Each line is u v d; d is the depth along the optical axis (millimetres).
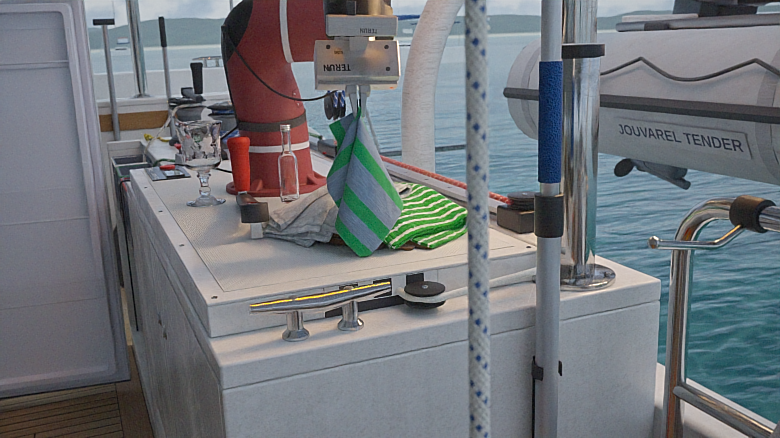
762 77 1800
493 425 968
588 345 1002
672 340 958
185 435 1290
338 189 1039
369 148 1021
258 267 1000
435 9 1988
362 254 1022
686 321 948
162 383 1648
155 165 2271
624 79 2234
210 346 864
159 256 1319
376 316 934
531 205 1184
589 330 998
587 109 968
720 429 989
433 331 904
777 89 1754
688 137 2033
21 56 2249
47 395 2566
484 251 343
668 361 968
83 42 2280
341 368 867
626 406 1052
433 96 2036
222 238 1157
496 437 974
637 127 2206
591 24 952
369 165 1018
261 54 1368
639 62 2204
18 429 2341
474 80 325
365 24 963
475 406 361
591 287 995
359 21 961
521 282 1041
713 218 878
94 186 2384
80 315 2460
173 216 1319
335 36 967
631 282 1023
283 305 857
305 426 863
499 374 955
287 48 1353
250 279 950
